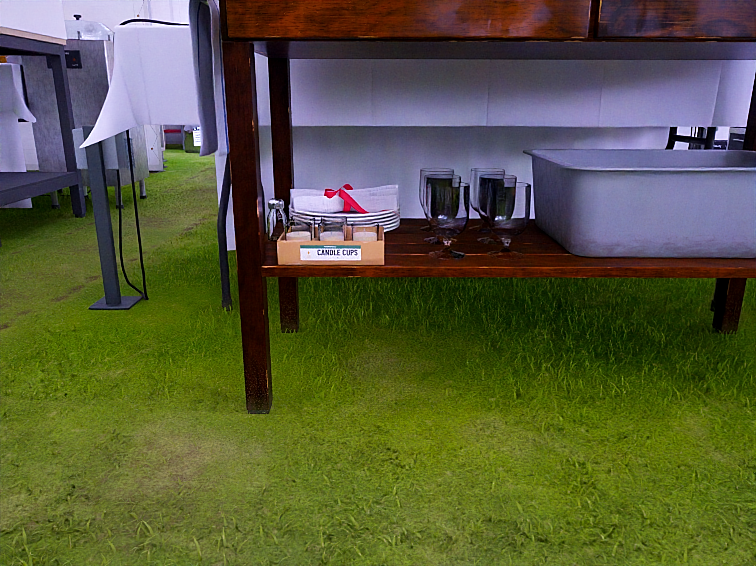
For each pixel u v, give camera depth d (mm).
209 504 935
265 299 1154
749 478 1002
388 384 1329
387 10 976
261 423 1168
